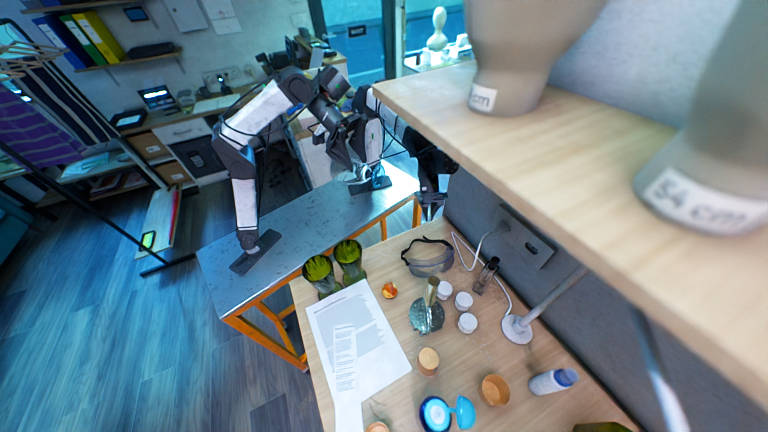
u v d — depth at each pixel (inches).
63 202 103.70
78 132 66.70
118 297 72.01
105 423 51.72
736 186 7.07
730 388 14.62
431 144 26.01
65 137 55.44
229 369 57.18
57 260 83.19
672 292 6.98
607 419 21.12
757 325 6.27
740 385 6.05
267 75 93.21
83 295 73.23
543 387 20.72
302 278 32.45
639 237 8.30
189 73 96.87
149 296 71.57
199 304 68.84
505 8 10.37
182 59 93.38
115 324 66.43
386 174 45.12
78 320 67.91
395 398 23.07
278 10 96.04
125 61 80.08
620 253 7.93
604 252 7.99
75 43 76.72
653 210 8.90
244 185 26.07
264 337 36.57
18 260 84.32
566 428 20.90
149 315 67.56
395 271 32.27
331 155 25.11
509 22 10.72
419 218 48.54
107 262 81.21
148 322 66.22
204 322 65.22
